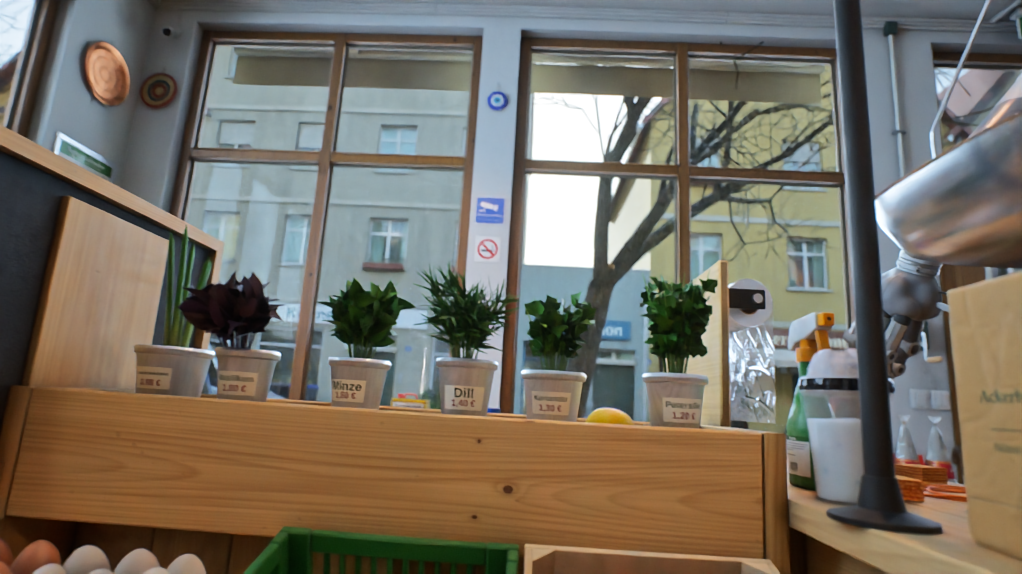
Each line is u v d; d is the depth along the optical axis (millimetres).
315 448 671
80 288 788
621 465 655
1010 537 410
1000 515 421
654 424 743
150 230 944
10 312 696
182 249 857
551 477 655
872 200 565
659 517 642
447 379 755
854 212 569
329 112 3149
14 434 687
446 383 756
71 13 2673
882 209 671
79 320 788
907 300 892
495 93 3041
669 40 3151
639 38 3151
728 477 647
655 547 636
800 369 777
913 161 2893
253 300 709
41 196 732
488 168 2971
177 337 858
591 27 3112
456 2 3115
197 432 680
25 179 708
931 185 582
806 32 3059
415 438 669
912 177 606
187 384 826
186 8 3217
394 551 595
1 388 689
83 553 535
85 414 689
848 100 591
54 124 2603
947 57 3081
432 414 676
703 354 770
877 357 534
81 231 785
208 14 3221
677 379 723
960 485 884
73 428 686
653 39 3151
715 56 3161
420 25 3154
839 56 609
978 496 440
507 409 2797
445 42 3205
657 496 646
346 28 3213
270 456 671
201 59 3247
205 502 663
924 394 2648
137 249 898
